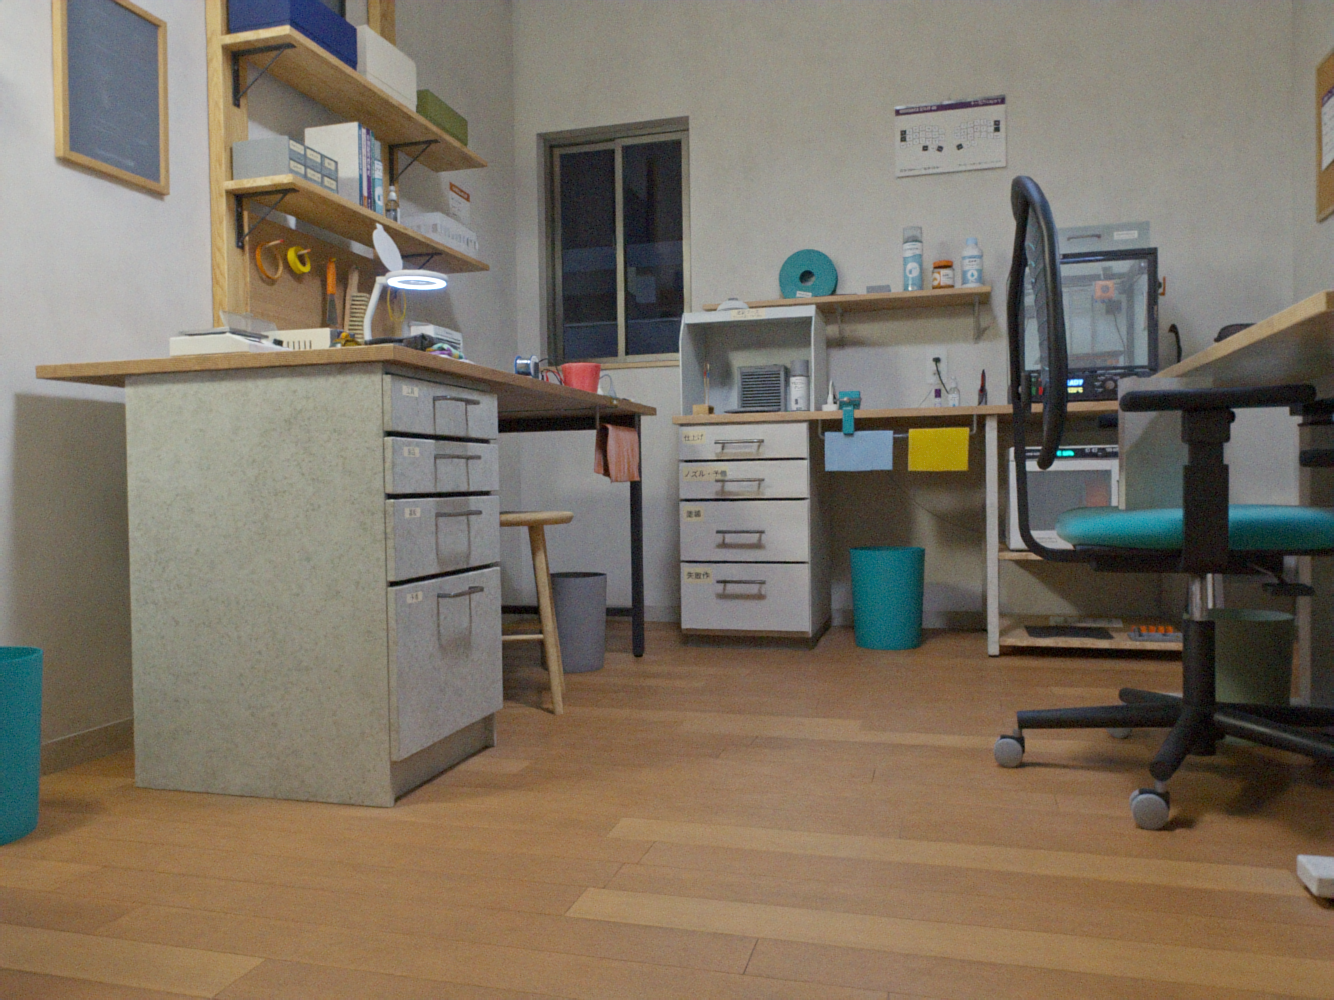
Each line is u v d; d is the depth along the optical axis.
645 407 2.928
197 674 1.731
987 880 1.306
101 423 1.984
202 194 2.260
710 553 3.115
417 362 1.671
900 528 3.537
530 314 3.896
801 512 3.036
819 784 1.728
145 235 2.098
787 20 3.603
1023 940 1.135
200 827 1.557
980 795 1.655
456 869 1.371
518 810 1.615
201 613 1.726
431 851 1.440
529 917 1.215
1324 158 2.888
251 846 1.471
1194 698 1.705
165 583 1.745
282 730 1.687
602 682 2.642
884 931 1.163
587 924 1.194
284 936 1.174
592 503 3.845
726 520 3.099
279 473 1.678
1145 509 1.624
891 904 1.237
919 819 1.543
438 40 3.321
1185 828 1.486
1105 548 1.565
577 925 1.191
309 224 2.639
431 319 3.258
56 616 1.880
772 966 1.083
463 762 1.900
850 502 3.582
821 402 3.276
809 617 3.045
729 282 3.682
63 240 1.903
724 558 3.103
